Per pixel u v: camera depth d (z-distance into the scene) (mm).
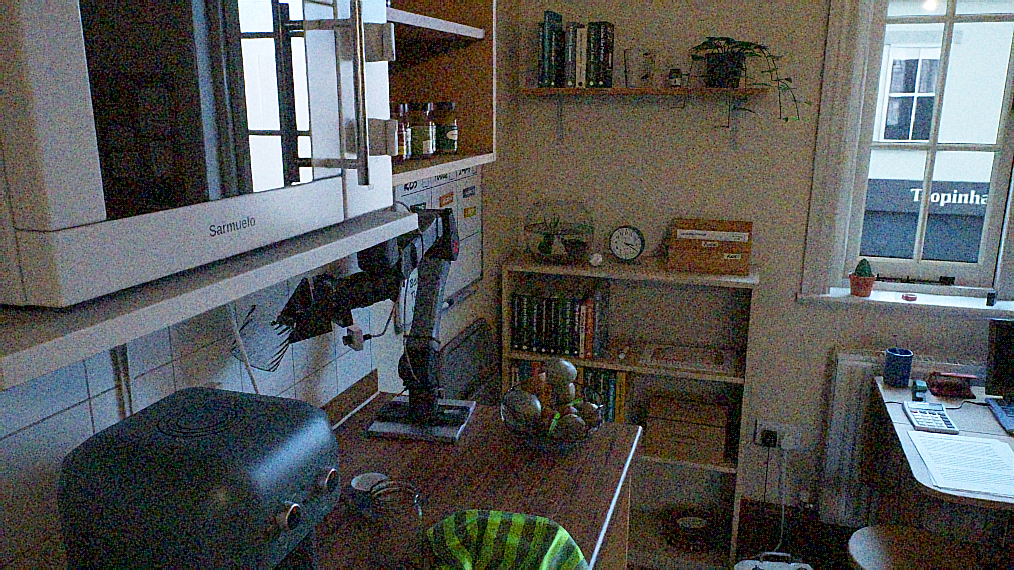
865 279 2414
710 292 2557
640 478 2795
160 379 1095
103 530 804
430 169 1230
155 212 534
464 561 1094
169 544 780
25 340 451
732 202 2502
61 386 935
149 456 809
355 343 1291
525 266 2457
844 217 2500
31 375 441
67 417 947
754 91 2218
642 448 2541
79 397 962
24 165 447
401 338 1880
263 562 811
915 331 2421
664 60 2464
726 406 2495
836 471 2501
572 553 1114
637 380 2710
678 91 2283
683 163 2521
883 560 1901
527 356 2538
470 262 2278
